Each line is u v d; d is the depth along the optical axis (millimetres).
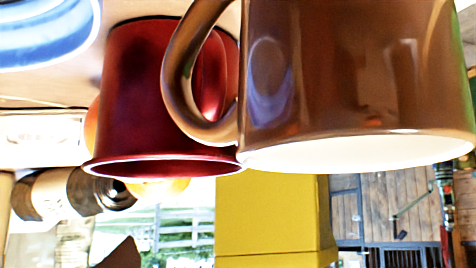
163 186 490
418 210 4215
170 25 239
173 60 168
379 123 110
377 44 117
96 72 316
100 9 167
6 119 355
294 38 121
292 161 173
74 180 613
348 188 5292
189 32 171
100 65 304
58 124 369
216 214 3364
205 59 214
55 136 377
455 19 140
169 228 12052
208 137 156
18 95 353
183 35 170
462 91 129
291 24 122
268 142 117
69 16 202
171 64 167
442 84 122
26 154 382
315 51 117
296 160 174
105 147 223
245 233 3283
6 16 210
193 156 221
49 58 210
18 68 214
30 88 339
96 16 168
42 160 413
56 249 1049
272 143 117
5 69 215
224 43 257
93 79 329
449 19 135
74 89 347
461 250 3854
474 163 3131
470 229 3806
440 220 3981
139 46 233
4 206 675
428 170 4168
